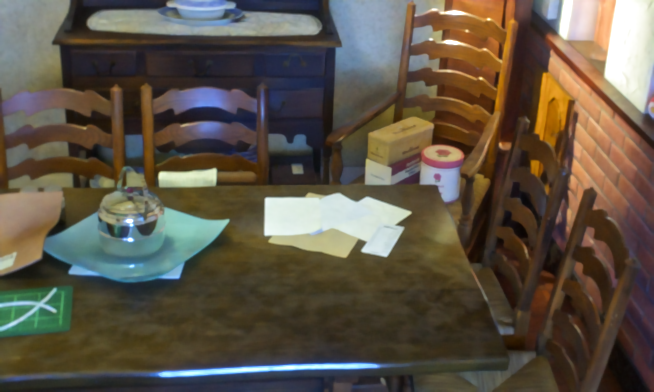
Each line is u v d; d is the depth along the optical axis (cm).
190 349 196.8
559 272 244.7
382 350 200.4
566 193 364.4
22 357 191.1
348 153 426.6
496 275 375.9
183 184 278.8
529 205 408.1
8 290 212.6
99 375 188.2
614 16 323.9
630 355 308.1
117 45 342.1
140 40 343.1
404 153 335.7
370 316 211.8
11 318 202.5
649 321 294.6
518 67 384.5
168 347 197.0
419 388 238.4
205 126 291.7
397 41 407.8
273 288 219.9
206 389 230.6
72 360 191.1
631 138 306.4
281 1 389.2
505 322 268.1
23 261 217.2
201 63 350.4
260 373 193.5
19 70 387.6
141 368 190.1
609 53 328.4
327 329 206.2
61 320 202.9
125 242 221.6
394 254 237.4
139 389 227.8
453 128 357.4
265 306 212.9
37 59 386.8
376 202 262.8
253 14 380.1
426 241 244.5
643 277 297.4
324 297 217.7
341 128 329.2
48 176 407.7
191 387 229.7
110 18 363.7
